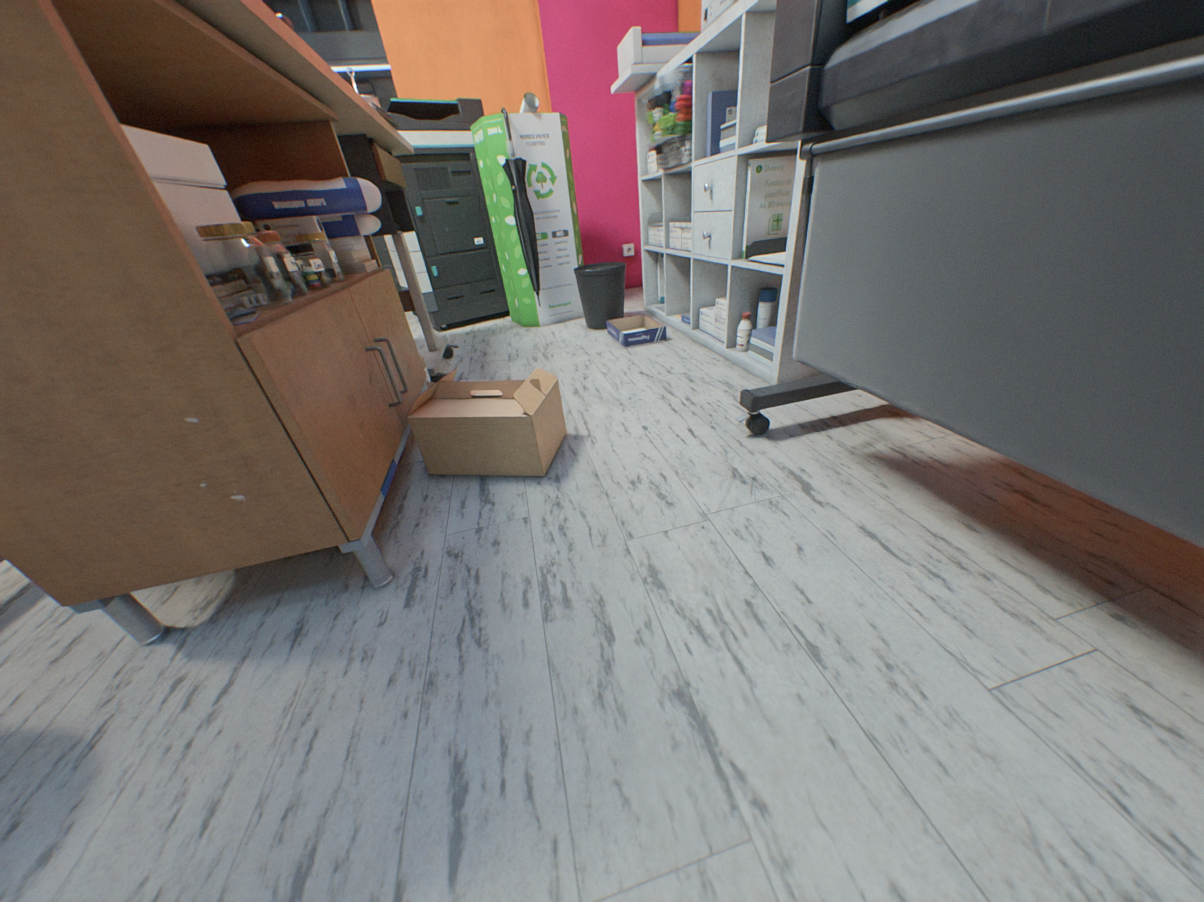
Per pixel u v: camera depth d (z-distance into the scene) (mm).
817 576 735
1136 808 437
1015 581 688
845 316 788
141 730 609
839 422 1199
